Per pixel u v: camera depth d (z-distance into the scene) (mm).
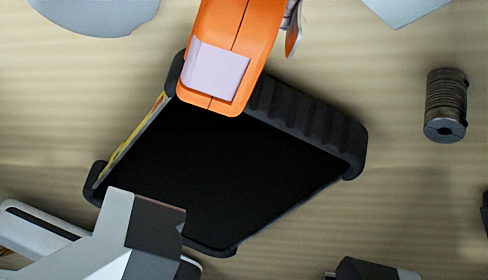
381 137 476
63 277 101
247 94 279
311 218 584
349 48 424
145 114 547
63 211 728
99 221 116
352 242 593
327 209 566
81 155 627
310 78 455
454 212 513
